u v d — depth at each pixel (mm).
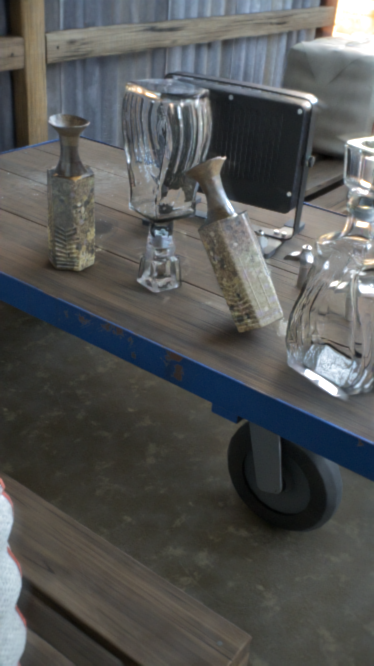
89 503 1083
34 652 717
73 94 2011
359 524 1086
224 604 942
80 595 780
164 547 1019
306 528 1018
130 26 2019
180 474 1154
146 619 760
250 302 909
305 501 1011
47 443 1196
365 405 832
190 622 761
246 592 961
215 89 1155
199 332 949
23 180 1412
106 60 2078
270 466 996
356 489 1153
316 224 1323
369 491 1151
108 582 798
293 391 846
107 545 844
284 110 1111
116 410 1288
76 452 1181
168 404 1315
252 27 2499
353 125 2224
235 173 1196
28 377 1357
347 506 1118
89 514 1063
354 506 1119
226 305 1020
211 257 918
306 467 976
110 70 2096
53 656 715
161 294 1035
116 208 1317
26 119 1836
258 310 913
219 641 743
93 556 828
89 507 1076
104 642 741
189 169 897
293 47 2256
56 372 1378
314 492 984
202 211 1302
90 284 1046
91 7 1952
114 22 2036
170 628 753
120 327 942
